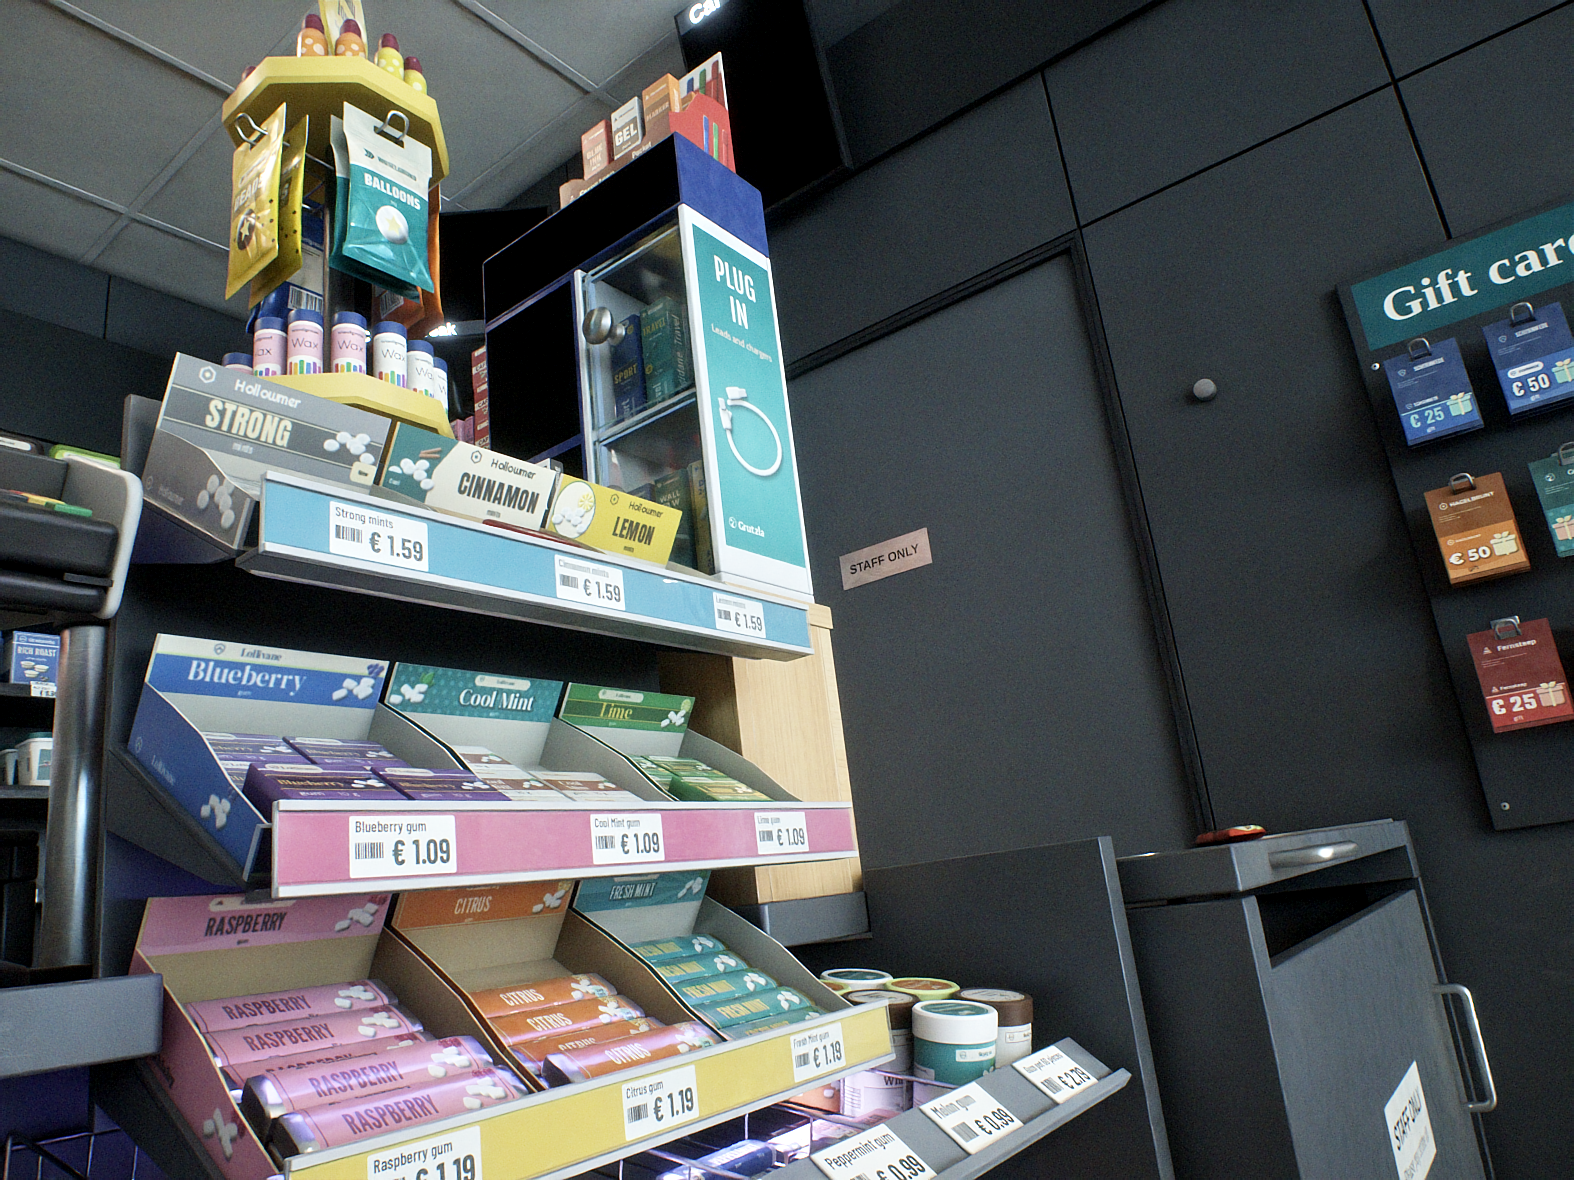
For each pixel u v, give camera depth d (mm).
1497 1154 1308
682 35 2361
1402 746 1447
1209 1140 686
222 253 3019
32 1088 521
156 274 3070
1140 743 1686
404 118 895
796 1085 577
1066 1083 644
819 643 895
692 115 1005
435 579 495
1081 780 1735
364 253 844
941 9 2107
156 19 2226
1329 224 1611
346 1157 373
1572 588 1341
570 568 572
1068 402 1852
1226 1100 684
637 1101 486
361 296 2498
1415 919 1328
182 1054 419
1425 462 1468
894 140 2129
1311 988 816
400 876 429
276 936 508
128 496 461
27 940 745
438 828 449
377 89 885
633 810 544
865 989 726
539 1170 435
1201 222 1736
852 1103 674
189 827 435
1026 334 1923
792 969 701
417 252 886
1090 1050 708
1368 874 1396
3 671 2294
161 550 494
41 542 431
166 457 517
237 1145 385
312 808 404
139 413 550
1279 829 1526
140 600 527
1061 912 735
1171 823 1637
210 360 3216
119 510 464
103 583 452
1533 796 1333
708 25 2317
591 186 1024
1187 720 1631
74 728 635
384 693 626
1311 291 1613
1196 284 1725
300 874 396
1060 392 1864
